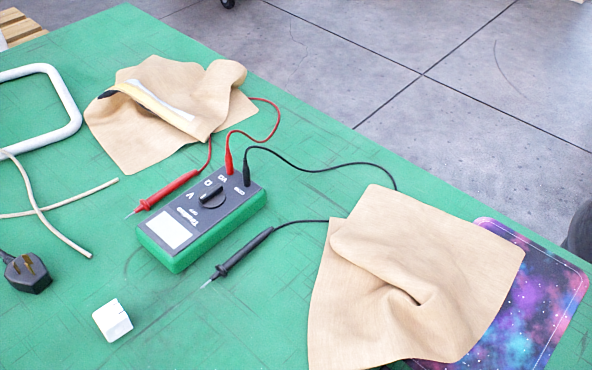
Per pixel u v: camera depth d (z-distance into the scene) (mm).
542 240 621
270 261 591
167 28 964
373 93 2162
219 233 594
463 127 2013
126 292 558
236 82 781
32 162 699
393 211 638
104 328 496
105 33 946
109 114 766
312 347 510
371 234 602
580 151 1926
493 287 566
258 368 500
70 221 627
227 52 2367
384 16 2645
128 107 761
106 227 621
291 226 628
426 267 547
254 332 527
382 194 661
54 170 689
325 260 577
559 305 556
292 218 638
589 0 2826
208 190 605
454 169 1841
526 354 515
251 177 687
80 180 677
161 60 882
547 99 2157
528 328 536
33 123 758
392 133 1977
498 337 528
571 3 2795
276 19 2599
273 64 2303
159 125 737
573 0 2808
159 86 786
